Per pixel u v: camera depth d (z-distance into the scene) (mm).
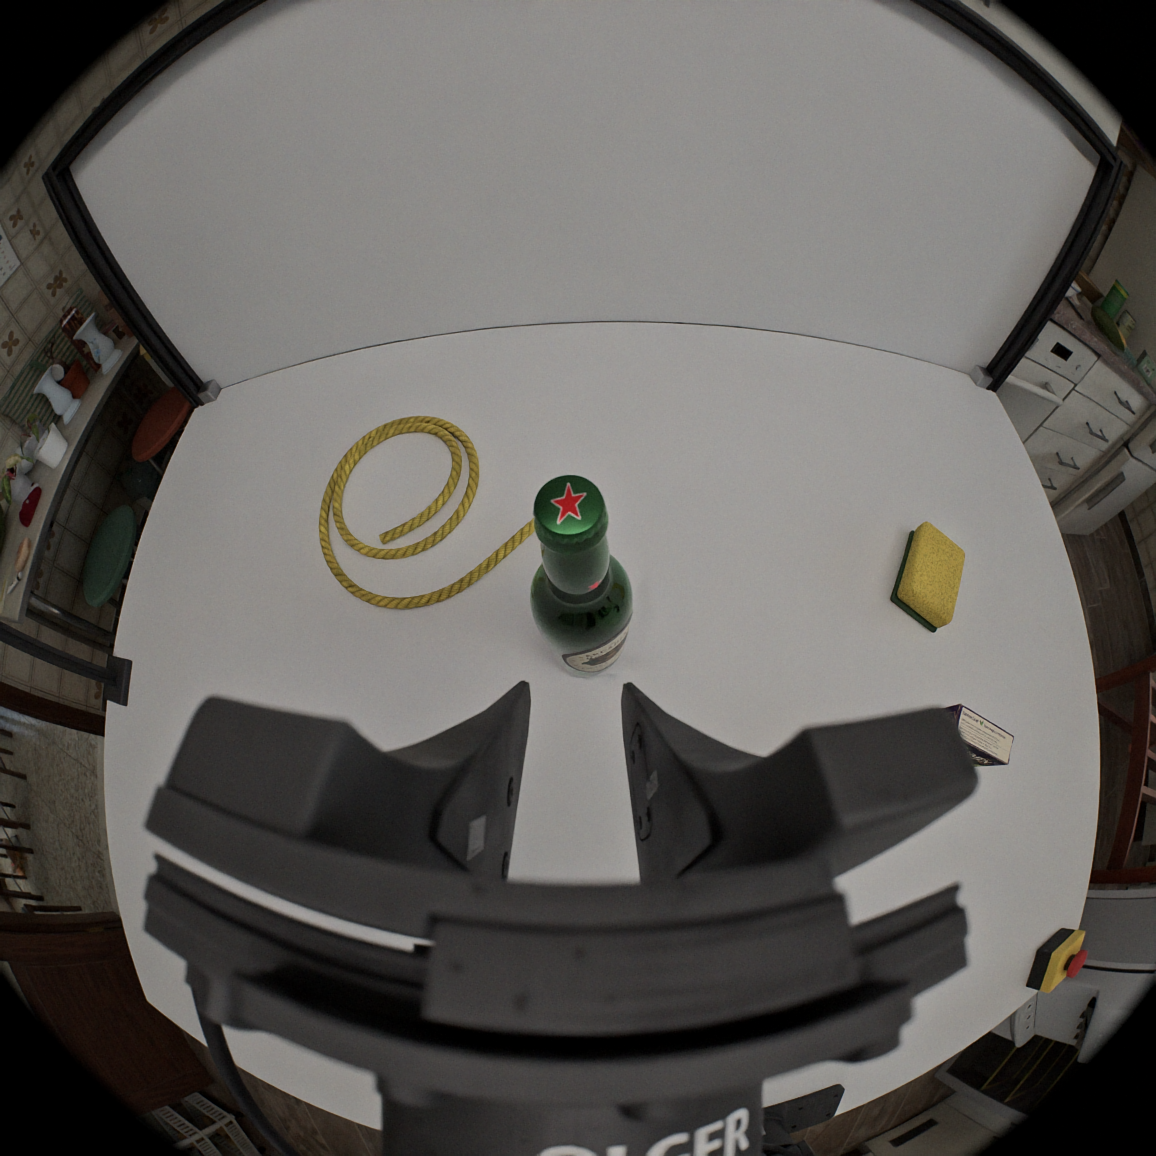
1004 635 332
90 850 711
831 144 241
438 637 357
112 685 314
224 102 128
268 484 429
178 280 313
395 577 379
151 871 246
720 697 332
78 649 841
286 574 384
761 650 345
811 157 263
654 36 164
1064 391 550
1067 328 381
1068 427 649
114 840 250
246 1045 162
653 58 188
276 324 439
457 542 390
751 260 404
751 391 454
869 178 264
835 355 485
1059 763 263
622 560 379
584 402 449
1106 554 1105
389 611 367
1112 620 975
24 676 537
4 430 406
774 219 347
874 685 327
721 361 473
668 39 166
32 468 516
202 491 435
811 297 439
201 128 142
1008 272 294
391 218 341
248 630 362
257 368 501
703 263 416
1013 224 223
